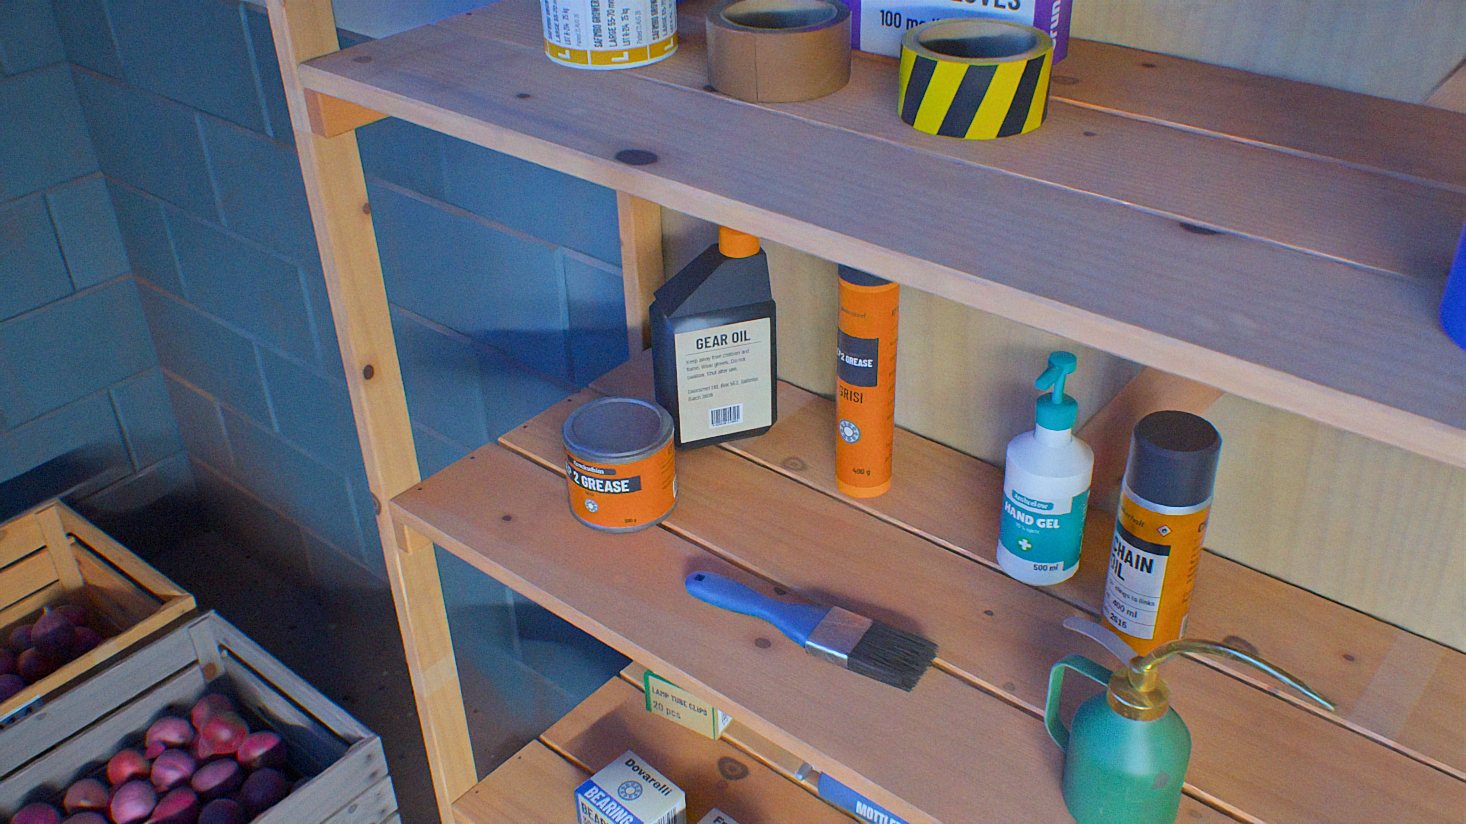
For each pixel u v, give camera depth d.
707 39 0.957
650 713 1.603
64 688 1.842
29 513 2.141
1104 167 0.826
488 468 1.307
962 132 0.867
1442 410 0.588
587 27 0.990
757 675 1.057
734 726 1.582
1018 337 1.211
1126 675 0.886
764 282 1.245
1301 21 0.934
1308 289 0.685
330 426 2.240
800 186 0.813
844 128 0.893
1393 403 0.594
